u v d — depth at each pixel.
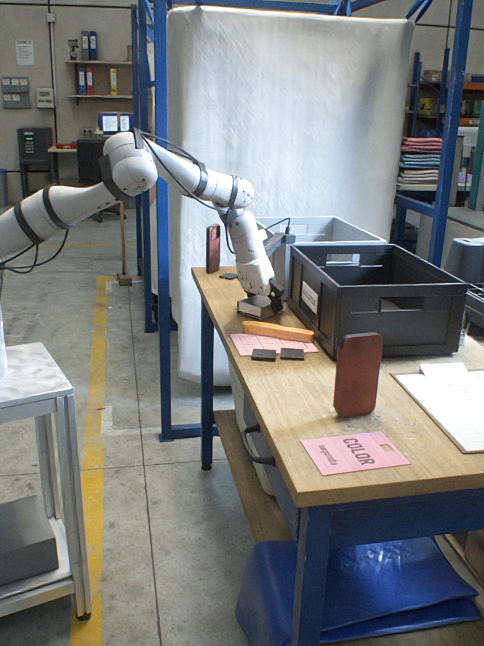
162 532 1.951
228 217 1.467
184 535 1.940
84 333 3.600
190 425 2.509
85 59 7.370
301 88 2.256
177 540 1.917
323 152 2.357
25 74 7.537
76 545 1.514
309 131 2.318
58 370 1.463
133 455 2.375
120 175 1.161
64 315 3.890
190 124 2.263
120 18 7.526
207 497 2.133
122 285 4.527
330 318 1.354
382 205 2.535
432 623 1.308
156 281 3.830
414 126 8.246
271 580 1.408
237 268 1.590
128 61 7.549
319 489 0.895
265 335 1.472
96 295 4.304
